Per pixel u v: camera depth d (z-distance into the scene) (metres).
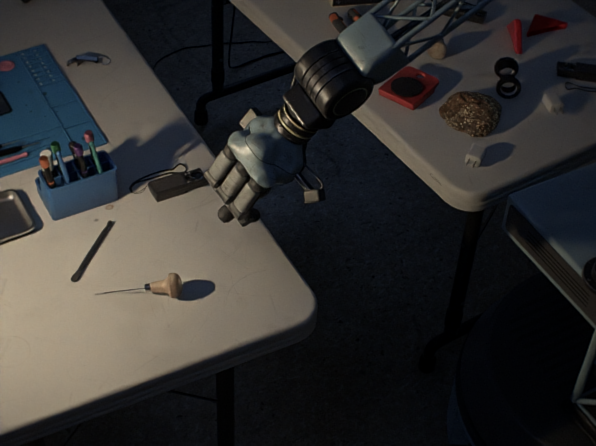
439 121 2.116
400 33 1.491
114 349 1.685
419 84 2.158
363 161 2.973
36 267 1.798
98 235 1.858
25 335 1.695
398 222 2.811
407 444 2.329
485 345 2.141
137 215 1.896
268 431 2.338
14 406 1.597
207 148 2.030
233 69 3.242
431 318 2.586
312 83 1.483
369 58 1.460
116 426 2.327
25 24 2.294
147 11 3.444
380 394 2.421
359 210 2.837
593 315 1.755
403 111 2.132
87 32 2.279
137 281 1.787
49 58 2.202
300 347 2.507
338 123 3.084
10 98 2.108
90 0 2.366
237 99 3.141
